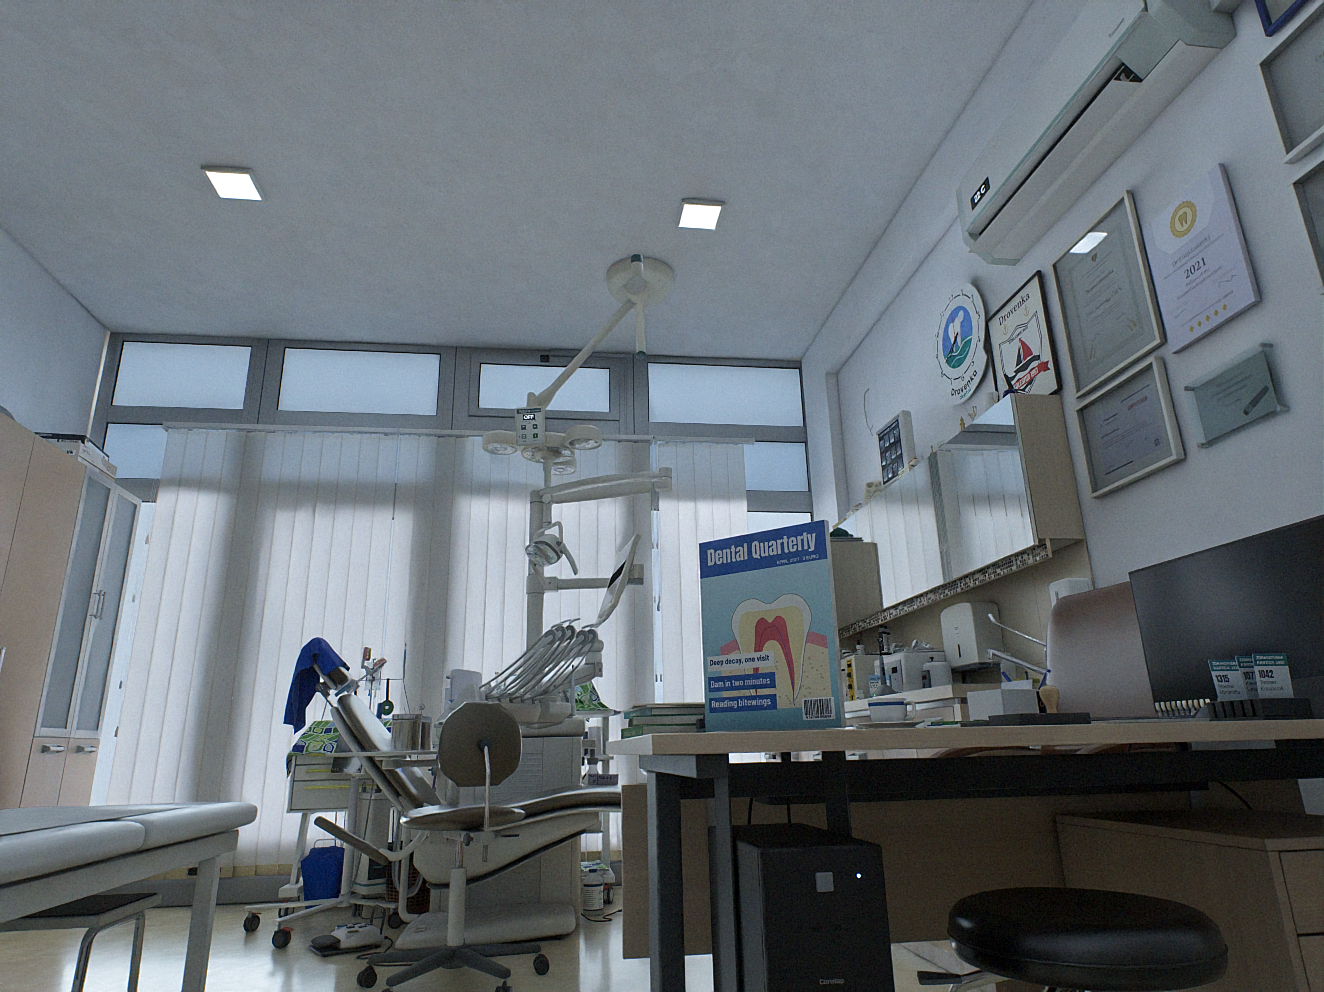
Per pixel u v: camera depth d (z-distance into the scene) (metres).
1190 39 2.274
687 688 5.016
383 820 3.771
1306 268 2.039
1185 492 2.415
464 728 2.735
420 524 5.087
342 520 5.027
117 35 3.147
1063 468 2.927
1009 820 1.774
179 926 3.778
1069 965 1.014
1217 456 2.301
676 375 5.790
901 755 3.025
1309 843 1.265
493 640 4.937
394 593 4.945
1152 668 1.931
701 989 2.585
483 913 3.400
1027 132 2.880
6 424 3.629
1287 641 1.594
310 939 3.438
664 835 1.398
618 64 3.337
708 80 3.427
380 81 3.392
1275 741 1.902
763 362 5.896
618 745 1.436
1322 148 2.003
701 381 5.803
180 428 5.066
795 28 3.190
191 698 4.622
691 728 1.554
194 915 1.959
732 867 1.136
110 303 4.978
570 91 3.467
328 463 5.120
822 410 5.425
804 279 4.905
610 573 5.150
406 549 5.020
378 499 5.101
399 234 4.388
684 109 3.580
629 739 1.249
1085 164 2.755
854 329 4.875
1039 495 2.881
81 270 4.639
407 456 5.202
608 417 5.590
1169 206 2.460
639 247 4.553
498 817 2.715
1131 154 2.668
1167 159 2.510
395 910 3.716
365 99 3.482
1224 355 2.284
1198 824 1.485
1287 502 2.080
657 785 1.421
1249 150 2.214
